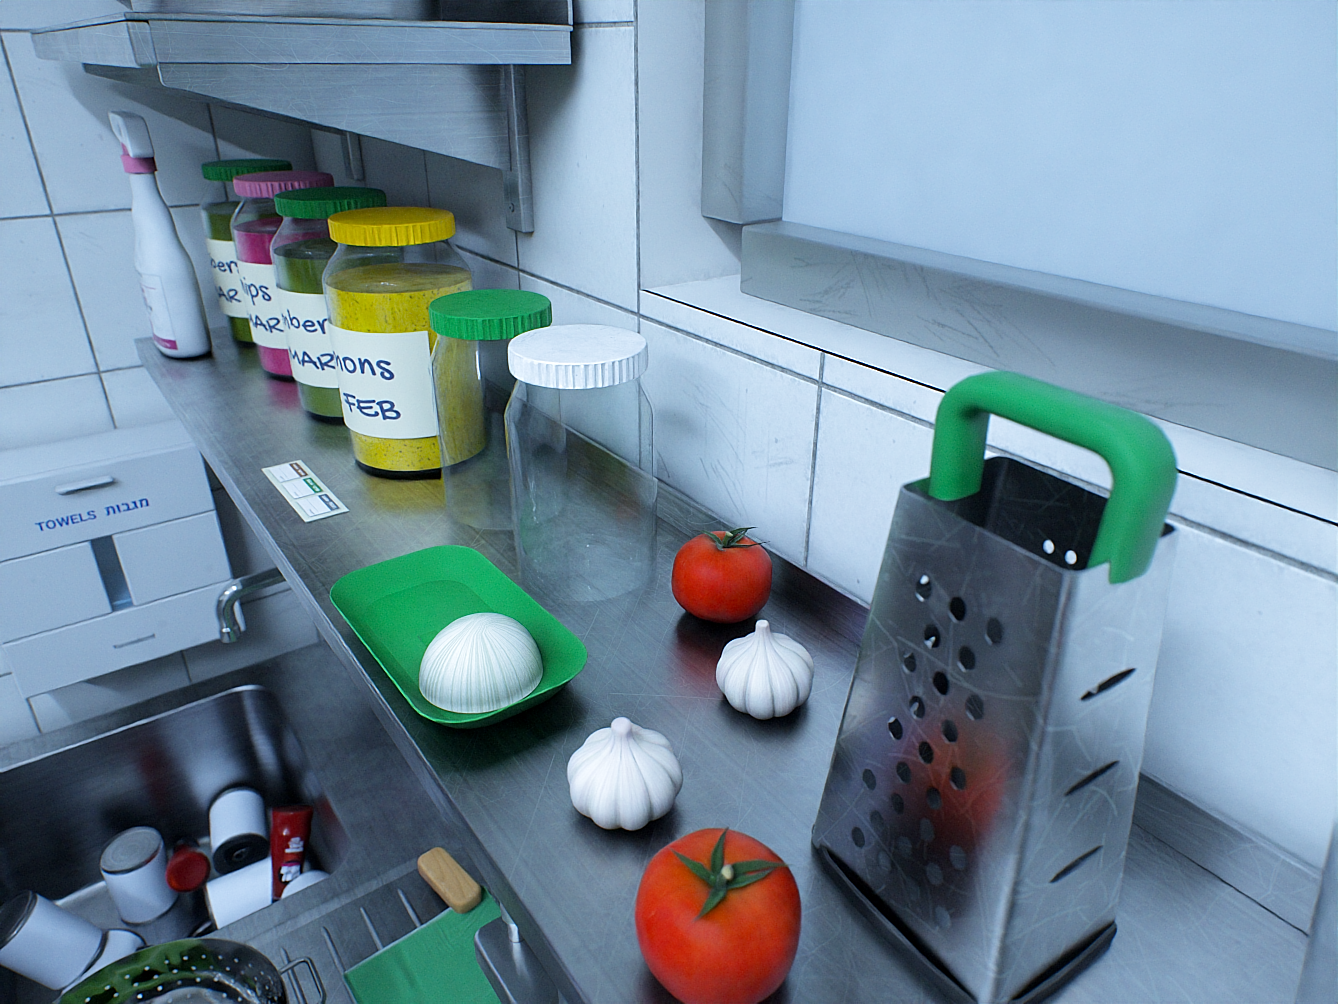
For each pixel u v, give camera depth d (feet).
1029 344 1.626
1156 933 1.247
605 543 2.230
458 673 1.624
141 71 3.114
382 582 2.001
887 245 1.946
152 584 3.973
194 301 3.481
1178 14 1.413
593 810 1.366
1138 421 0.906
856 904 1.274
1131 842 1.392
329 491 2.469
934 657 1.078
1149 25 1.451
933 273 1.754
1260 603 1.235
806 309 2.063
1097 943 1.202
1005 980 1.101
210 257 3.598
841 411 1.792
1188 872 1.341
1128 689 1.036
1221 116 1.402
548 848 1.371
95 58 2.041
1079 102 1.573
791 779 1.507
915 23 1.792
